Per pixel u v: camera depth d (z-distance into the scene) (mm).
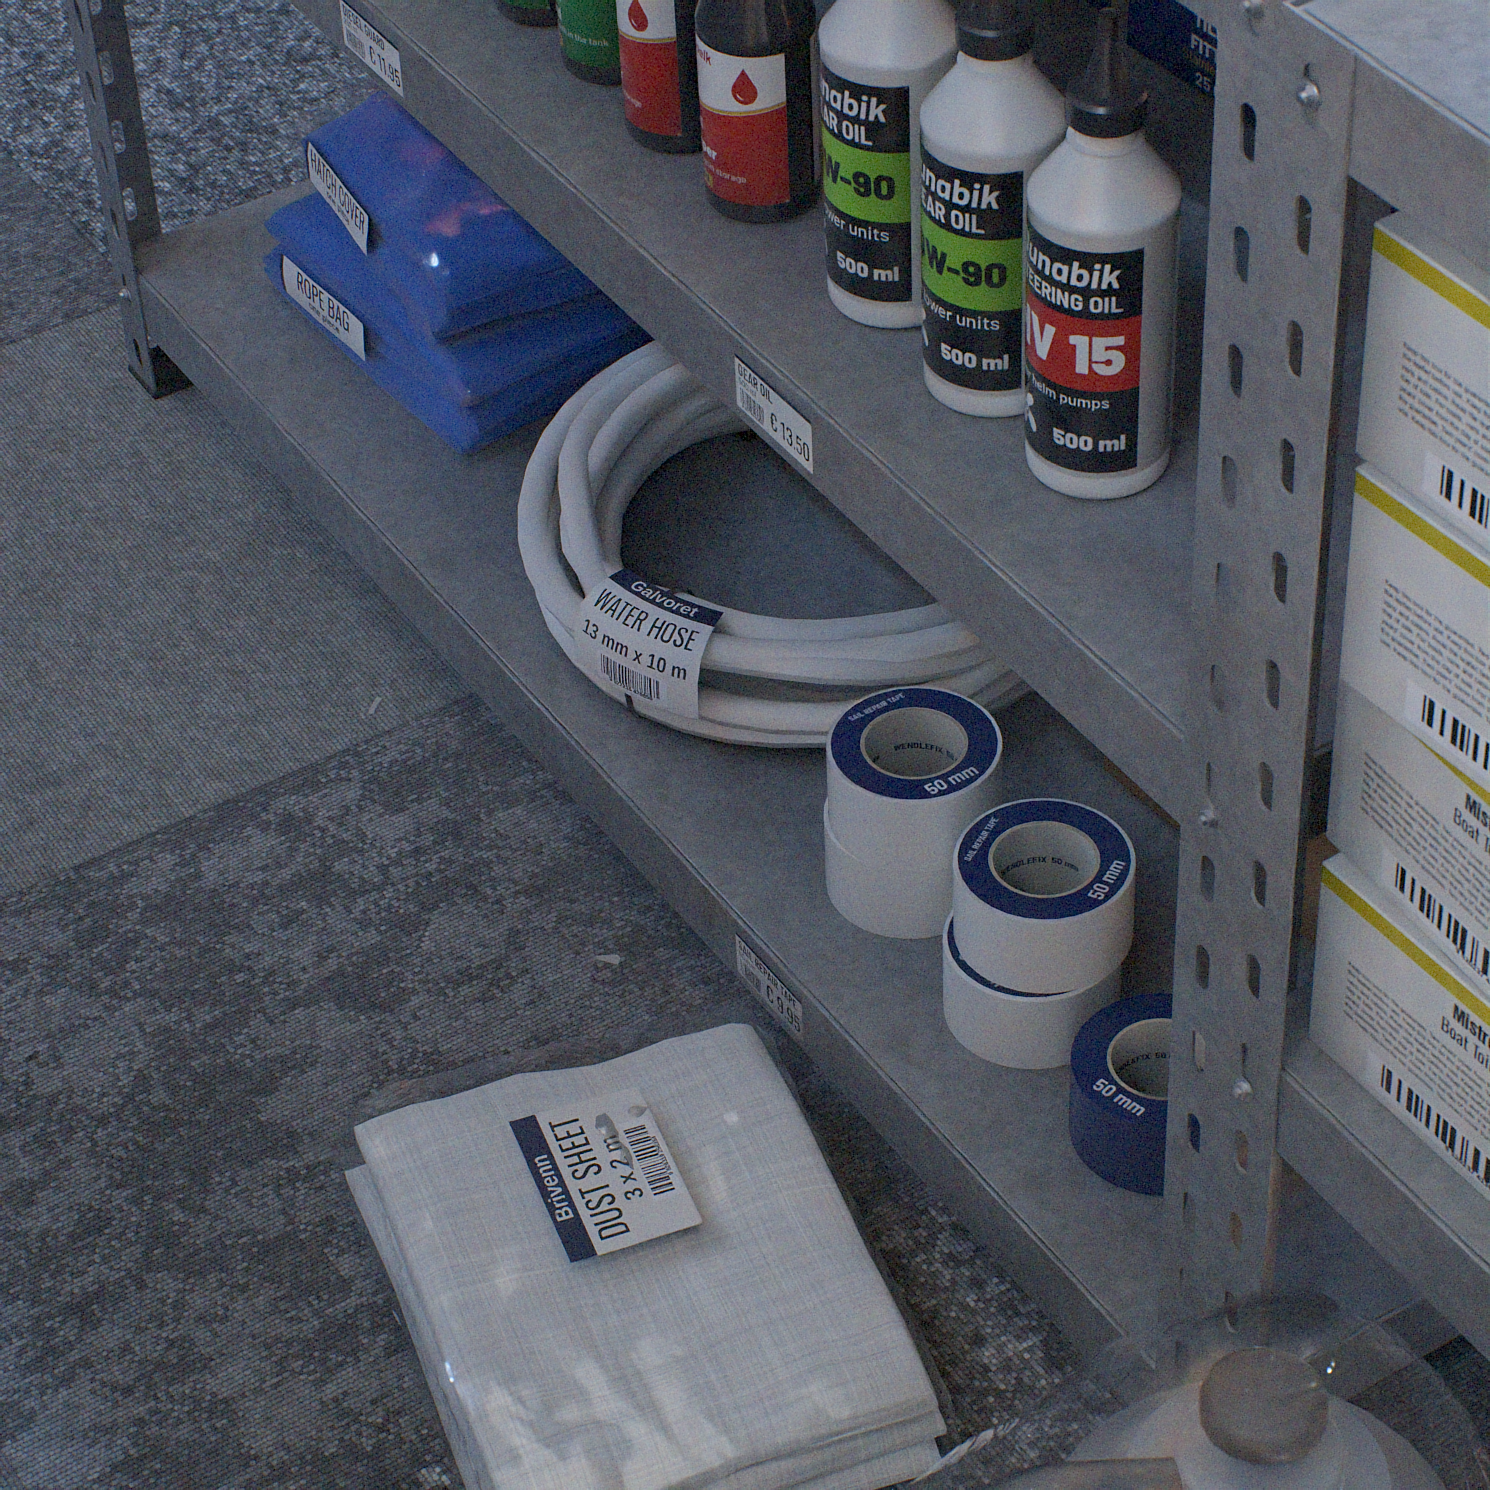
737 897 2122
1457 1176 1558
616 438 2314
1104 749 1669
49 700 2417
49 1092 2172
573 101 1976
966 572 1715
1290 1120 1613
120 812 2340
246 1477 1971
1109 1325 1899
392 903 2273
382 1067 2177
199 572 2504
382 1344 2031
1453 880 1481
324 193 2483
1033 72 1678
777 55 1826
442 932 2254
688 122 1922
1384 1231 1581
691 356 1875
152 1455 1983
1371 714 1491
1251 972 1615
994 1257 1988
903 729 2087
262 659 2439
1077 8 2023
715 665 2170
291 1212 2100
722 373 1852
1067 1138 1984
